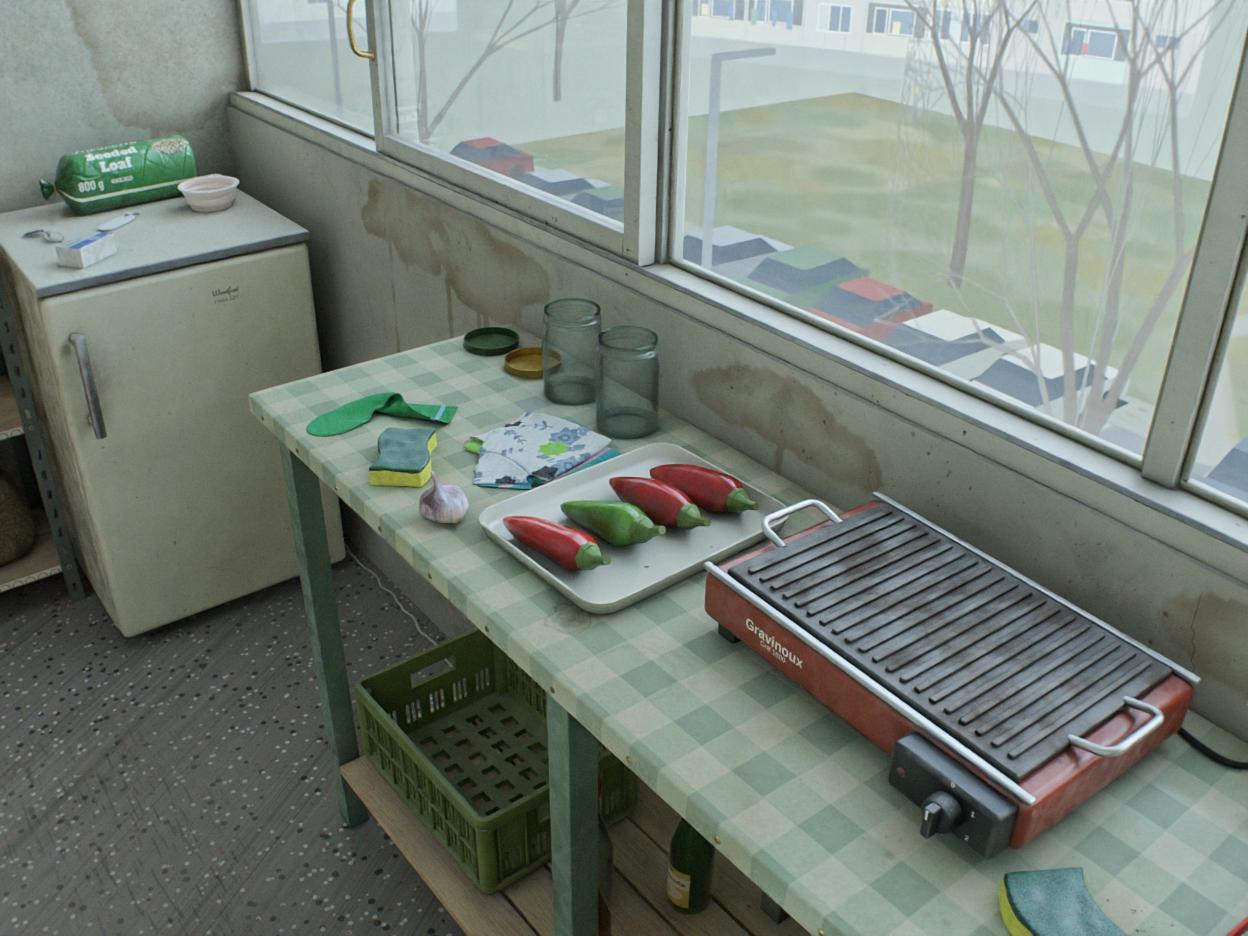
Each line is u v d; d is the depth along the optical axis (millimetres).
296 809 2062
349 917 1856
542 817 1713
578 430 1481
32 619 2532
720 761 993
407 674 1944
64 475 2417
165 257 2151
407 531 1306
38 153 2434
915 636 1013
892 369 1309
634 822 1857
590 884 1316
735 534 1308
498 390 1633
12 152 2399
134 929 1814
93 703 2293
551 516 1335
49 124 2424
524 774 1939
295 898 1886
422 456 1408
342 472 1421
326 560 1754
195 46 2554
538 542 1237
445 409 1573
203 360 2269
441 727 2020
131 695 2319
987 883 877
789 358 1386
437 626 2550
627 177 1544
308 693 2343
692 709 1052
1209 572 1011
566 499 1369
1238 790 963
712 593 1121
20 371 2306
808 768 987
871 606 1058
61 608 2571
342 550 2682
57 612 2558
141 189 2432
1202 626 1033
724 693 1072
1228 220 955
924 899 863
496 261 1859
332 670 1851
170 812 2043
